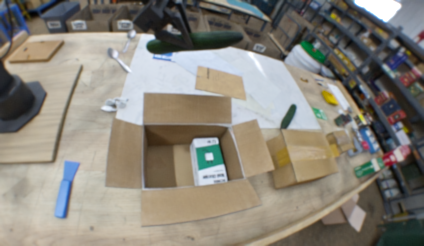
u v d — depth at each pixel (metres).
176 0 0.234
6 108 0.219
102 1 1.435
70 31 1.150
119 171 0.218
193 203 0.227
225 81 0.611
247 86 0.642
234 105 0.557
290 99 0.707
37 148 0.258
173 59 0.601
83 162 0.304
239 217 0.351
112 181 0.201
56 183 0.252
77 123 0.347
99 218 0.255
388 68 1.141
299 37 2.721
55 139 0.290
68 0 1.250
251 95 0.614
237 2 2.157
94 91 0.417
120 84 0.462
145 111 0.297
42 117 0.300
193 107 0.332
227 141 0.380
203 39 0.257
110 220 0.262
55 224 0.207
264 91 0.664
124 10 1.510
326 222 1.236
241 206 0.234
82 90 0.404
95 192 0.281
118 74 0.482
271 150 0.463
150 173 0.346
